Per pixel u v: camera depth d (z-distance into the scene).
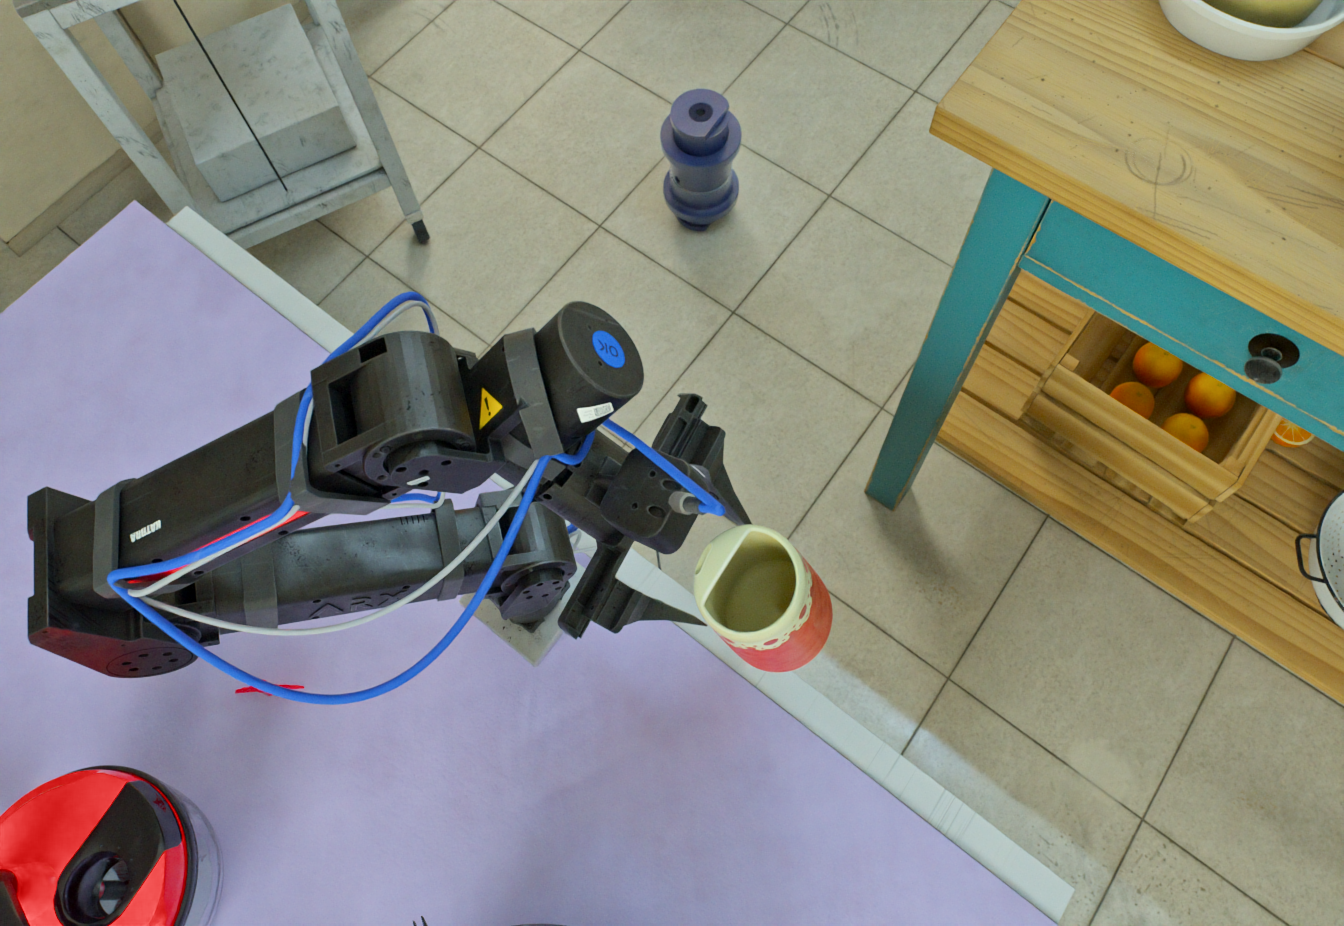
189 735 0.781
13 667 0.810
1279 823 1.433
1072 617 1.574
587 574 0.586
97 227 1.983
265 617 0.618
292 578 0.618
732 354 1.805
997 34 0.901
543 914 0.717
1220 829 1.433
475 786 0.757
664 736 0.768
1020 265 1.009
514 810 0.748
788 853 0.729
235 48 1.737
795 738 0.764
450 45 2.168
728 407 1.758
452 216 1.964
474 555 0.671
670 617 0.606
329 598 0.628
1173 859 1.418
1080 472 1.466
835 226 1.921
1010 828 1.443
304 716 0.784
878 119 2.034
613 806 0.747
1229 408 1.445
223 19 1.968
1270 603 1.371
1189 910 1.389
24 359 0.939
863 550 1.634
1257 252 0.789
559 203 1.968
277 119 1.661
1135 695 1.518
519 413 0.497
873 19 2.157
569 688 0.787
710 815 0.742
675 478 0.488
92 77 1.340
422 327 1.853
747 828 0.737
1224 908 1.388
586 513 0.563
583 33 2.169
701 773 0.755
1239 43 0.853
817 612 0.637
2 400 0.920
